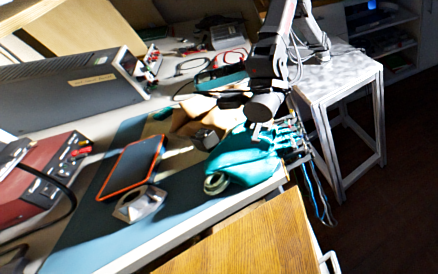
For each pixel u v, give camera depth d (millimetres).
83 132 782
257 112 507
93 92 797
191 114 721
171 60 1098
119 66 796
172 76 999
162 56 1084
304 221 541
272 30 564
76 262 523
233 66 986
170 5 1403
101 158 703
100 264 515
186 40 1242
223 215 578
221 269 487
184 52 1122
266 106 500
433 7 1788
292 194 589
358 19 1742
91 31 1025
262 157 647
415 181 1344
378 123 1176
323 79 931
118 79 809
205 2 1475
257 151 650
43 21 965
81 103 797
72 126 804
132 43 1096
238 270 483
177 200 593
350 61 1033
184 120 748
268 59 521
